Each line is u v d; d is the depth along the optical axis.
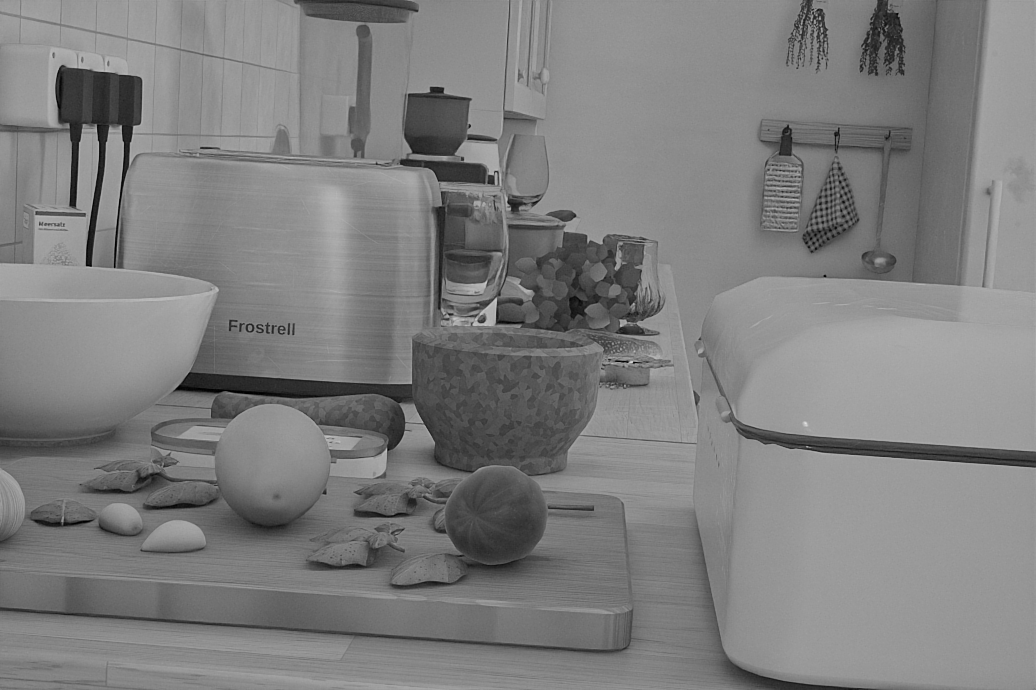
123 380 1.061
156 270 1.334
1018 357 0.678
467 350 1.063
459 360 1.066
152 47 1.841
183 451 1.014
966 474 0.664
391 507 0.867
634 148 4.205
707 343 0.927
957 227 3.625
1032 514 0.665
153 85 1.854
